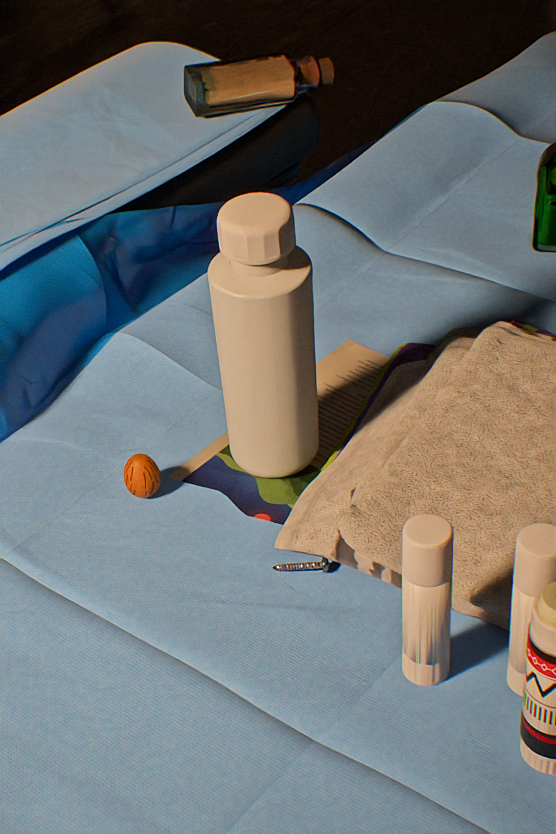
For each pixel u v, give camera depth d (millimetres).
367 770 590
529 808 568
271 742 607
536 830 560
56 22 3047
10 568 706
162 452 768
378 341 822
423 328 826
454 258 875
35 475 758
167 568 698
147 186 869
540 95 1014
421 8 2868
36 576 698
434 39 2755
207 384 809
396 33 2796
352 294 862
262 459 725
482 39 2729
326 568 678
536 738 570
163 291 879
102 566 702
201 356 824
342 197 917
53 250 824
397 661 635
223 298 670
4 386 785
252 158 922
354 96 2620
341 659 640
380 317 840
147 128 931
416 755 594
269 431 712
